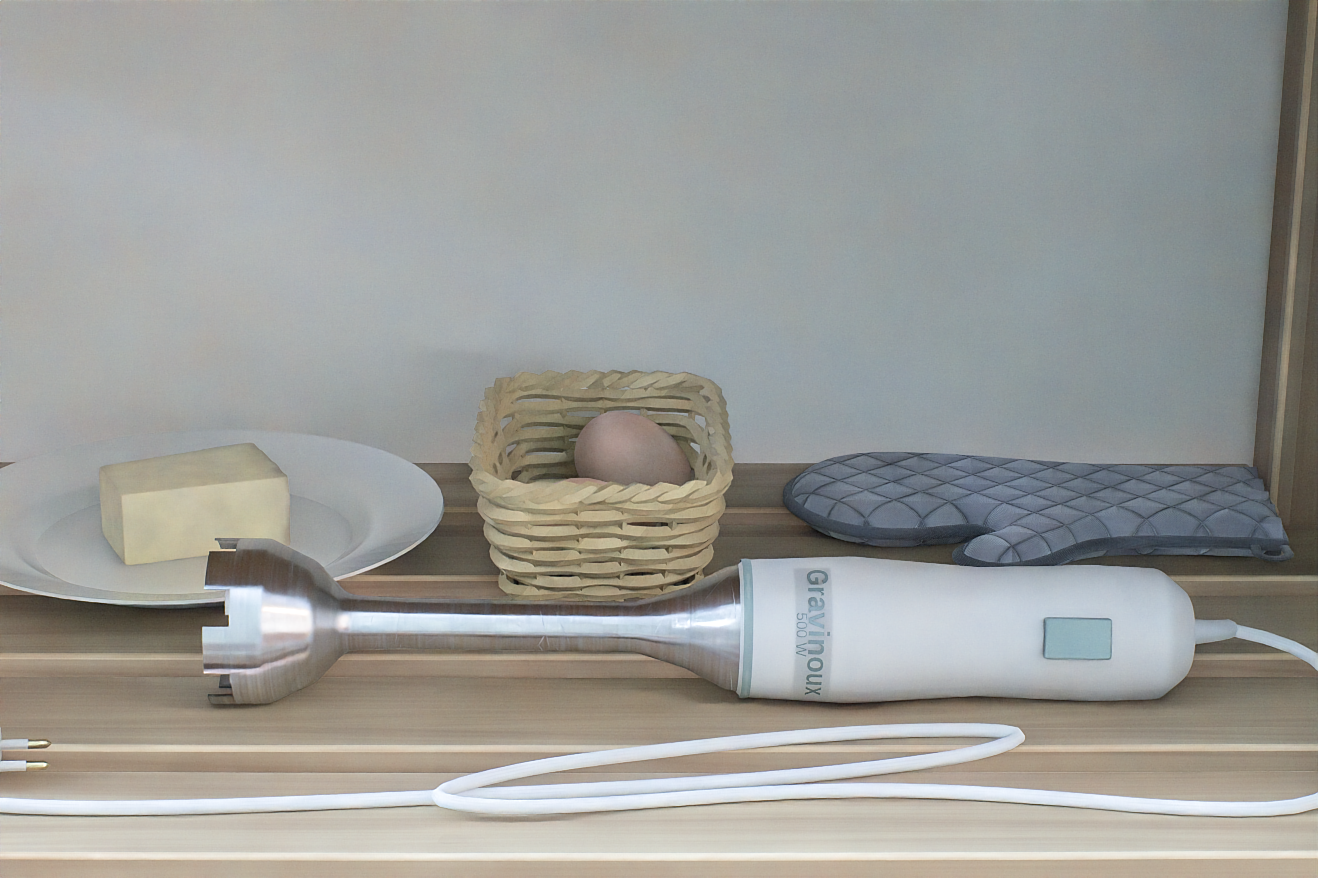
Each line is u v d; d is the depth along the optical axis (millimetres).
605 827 953
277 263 1333
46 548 1196
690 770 1020
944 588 1038
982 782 989
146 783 984
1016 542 1172
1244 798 977
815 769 988
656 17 1296
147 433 1360
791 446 1367
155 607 1140
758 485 1300
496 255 1333
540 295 1340
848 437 1366
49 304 1338
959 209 1328
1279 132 1281
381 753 1016
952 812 966
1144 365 1355
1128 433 1367
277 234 1328
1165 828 954
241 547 1036
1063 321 1348
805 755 1019
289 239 1329
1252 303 1346
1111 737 1027
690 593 1046
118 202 1322
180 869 933
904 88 1308
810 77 1306
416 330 1345
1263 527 1199
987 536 1176
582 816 961
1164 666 1036
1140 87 1310
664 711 1048
